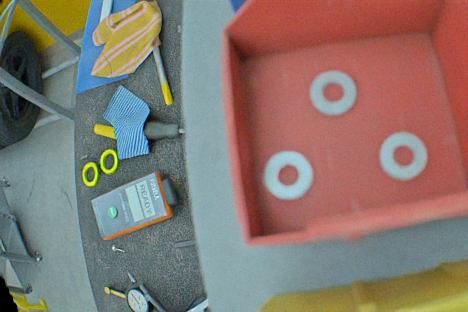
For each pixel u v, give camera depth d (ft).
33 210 5.004
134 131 2.122
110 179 2.180
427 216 0.405
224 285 0.621
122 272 2.044
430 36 0.705
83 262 4.833
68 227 4.960
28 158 5.231
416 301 0.410
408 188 0.647
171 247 2.088
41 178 5.145
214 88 0.700
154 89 2.308
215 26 0.730
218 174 0.665
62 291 4.675
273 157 0.661
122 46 2.347
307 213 0.640
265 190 0.649
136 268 2.053
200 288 2.034
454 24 0.568
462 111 0.615
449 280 0.485
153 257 2.072
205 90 0.700
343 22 0.630
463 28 0.536
